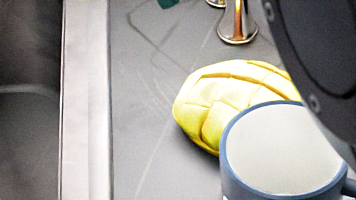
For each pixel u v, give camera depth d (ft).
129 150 2.349
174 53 2.584
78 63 2.542
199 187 2.274
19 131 3.124
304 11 0.467
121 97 2.471
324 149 2.072
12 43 3.133
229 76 2.359
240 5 2.545
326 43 0.457
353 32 0.430
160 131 2.393
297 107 2.037
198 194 2.260
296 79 0.509
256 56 2.580
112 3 2.720
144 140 2.372
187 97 2.351
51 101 3.218
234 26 2.583
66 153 2.329
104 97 2.452
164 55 2.578
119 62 2.558
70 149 2.338
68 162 2.309
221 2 2.700
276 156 2.149
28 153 3.060
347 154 0.501
